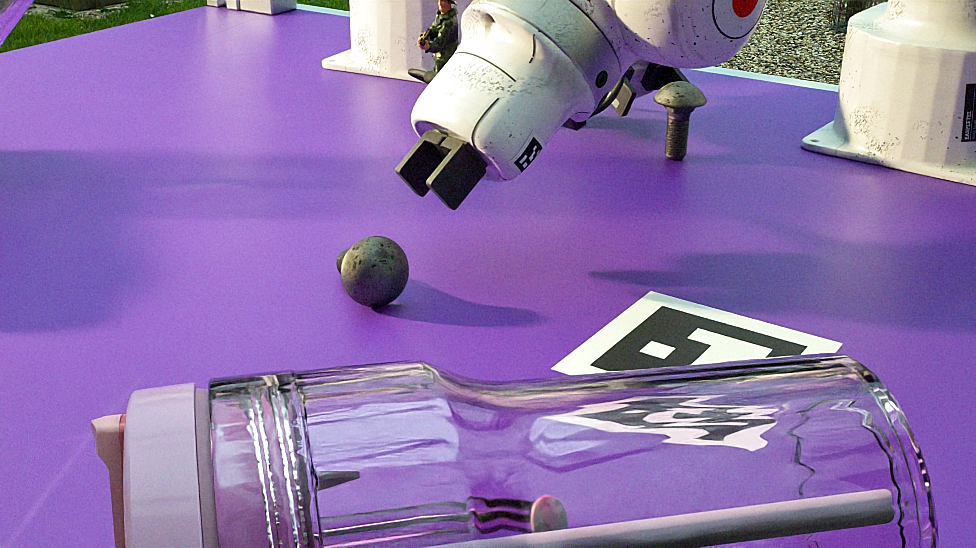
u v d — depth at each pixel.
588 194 0.645
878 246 0.583
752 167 0.692
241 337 0.482
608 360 0.468
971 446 0.415
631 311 0.510
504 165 0.513
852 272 0.553
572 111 0.529
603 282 0.538
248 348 0.473
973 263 0.565
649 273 0.548
